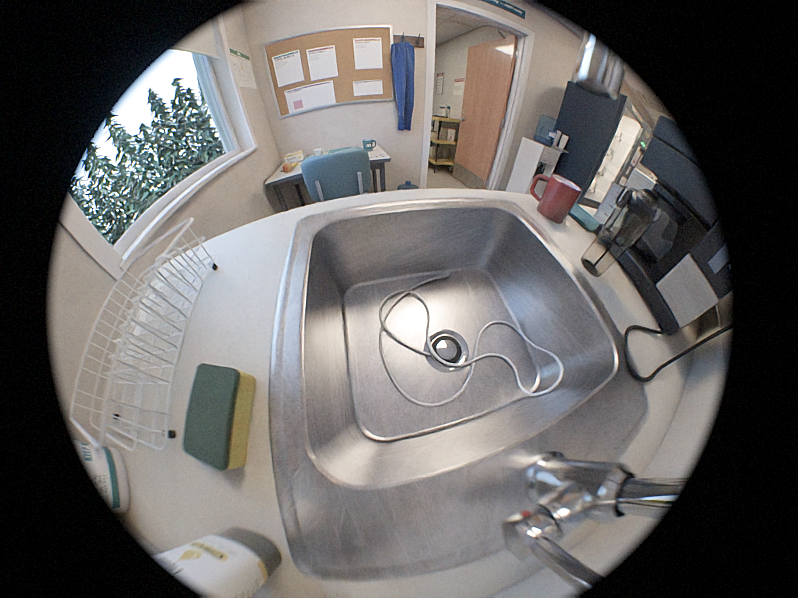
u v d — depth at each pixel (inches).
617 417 4.10
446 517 3.57
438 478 4.33
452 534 3.19
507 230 13.40
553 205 11.11
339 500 3.98
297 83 28.29
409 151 57.19
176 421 4.72
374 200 12.96
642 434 3.17
